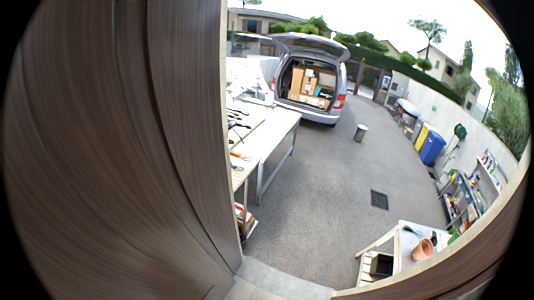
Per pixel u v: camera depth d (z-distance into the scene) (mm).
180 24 191
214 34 267
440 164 2538
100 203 115
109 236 122
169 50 199
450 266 172
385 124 4714
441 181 2312
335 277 1204
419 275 321
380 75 6212
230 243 792
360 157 3015
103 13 59
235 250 943
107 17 66
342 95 2968
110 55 91
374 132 4064
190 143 323
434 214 1647
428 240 592
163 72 197
